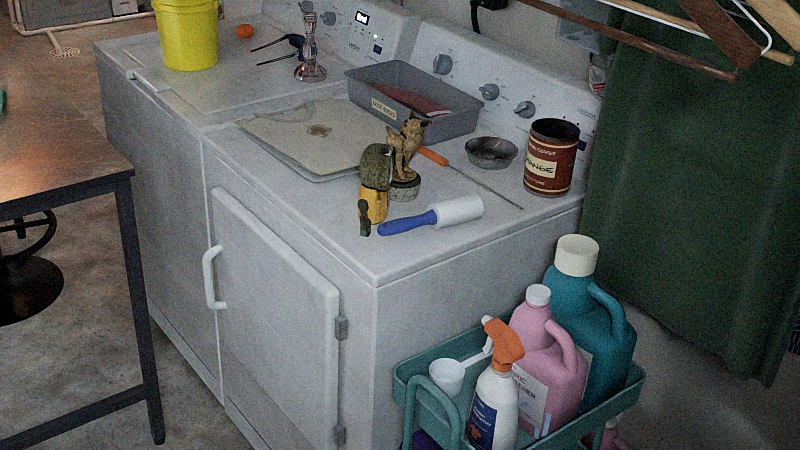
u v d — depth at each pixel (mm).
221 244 1920
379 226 1548
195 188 2067
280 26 2576
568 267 1487
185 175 2096
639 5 1082
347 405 1714
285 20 2567
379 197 1586
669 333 1974
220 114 2011
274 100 2097
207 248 2123
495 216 1665
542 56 2041
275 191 1708
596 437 1740
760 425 1839
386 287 1498
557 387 1405
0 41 2487
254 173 1769
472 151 1892
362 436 1700
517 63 1932
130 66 2243
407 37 2205
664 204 1432
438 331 1659
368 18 2269
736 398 1871
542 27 2013
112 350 2637
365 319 1544
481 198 1724
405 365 1558
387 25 2214
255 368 1978
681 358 1966
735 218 1326
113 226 3250
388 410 1676
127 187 1886
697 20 894
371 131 1891
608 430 2121
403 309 1558
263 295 1808
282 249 1682
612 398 1496
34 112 2081
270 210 1738
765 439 1840
